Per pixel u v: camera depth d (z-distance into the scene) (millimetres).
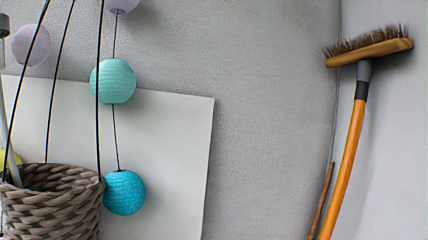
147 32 502
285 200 585
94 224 350
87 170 431
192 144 505
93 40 478
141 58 502
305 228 602
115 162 470
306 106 585
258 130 562
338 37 600
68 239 307
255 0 548
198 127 509
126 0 415
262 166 567
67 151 449
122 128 476
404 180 376
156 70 510
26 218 275
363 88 449
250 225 568
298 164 587
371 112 485
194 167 504
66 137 450
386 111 443
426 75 347
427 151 335
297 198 592
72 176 434
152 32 504
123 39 492
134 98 484
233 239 561
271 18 558
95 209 352
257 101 558
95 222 353
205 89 533
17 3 430
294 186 588
